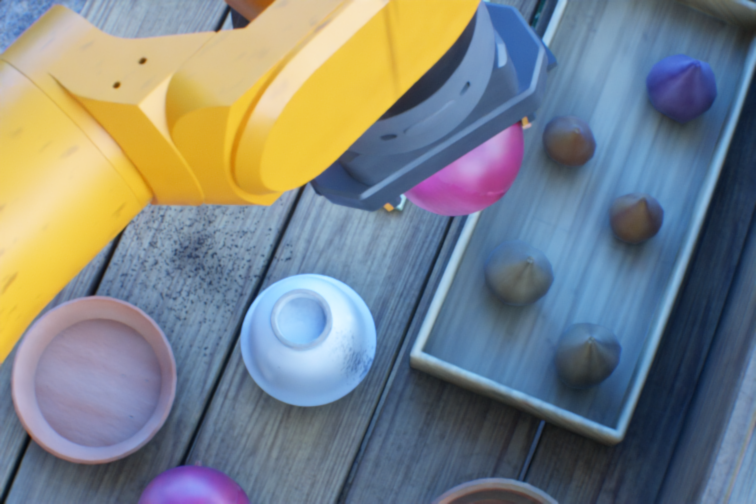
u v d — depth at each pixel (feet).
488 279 2.788
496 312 2.861
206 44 1.140
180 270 2.909
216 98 1.117
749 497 4.002
